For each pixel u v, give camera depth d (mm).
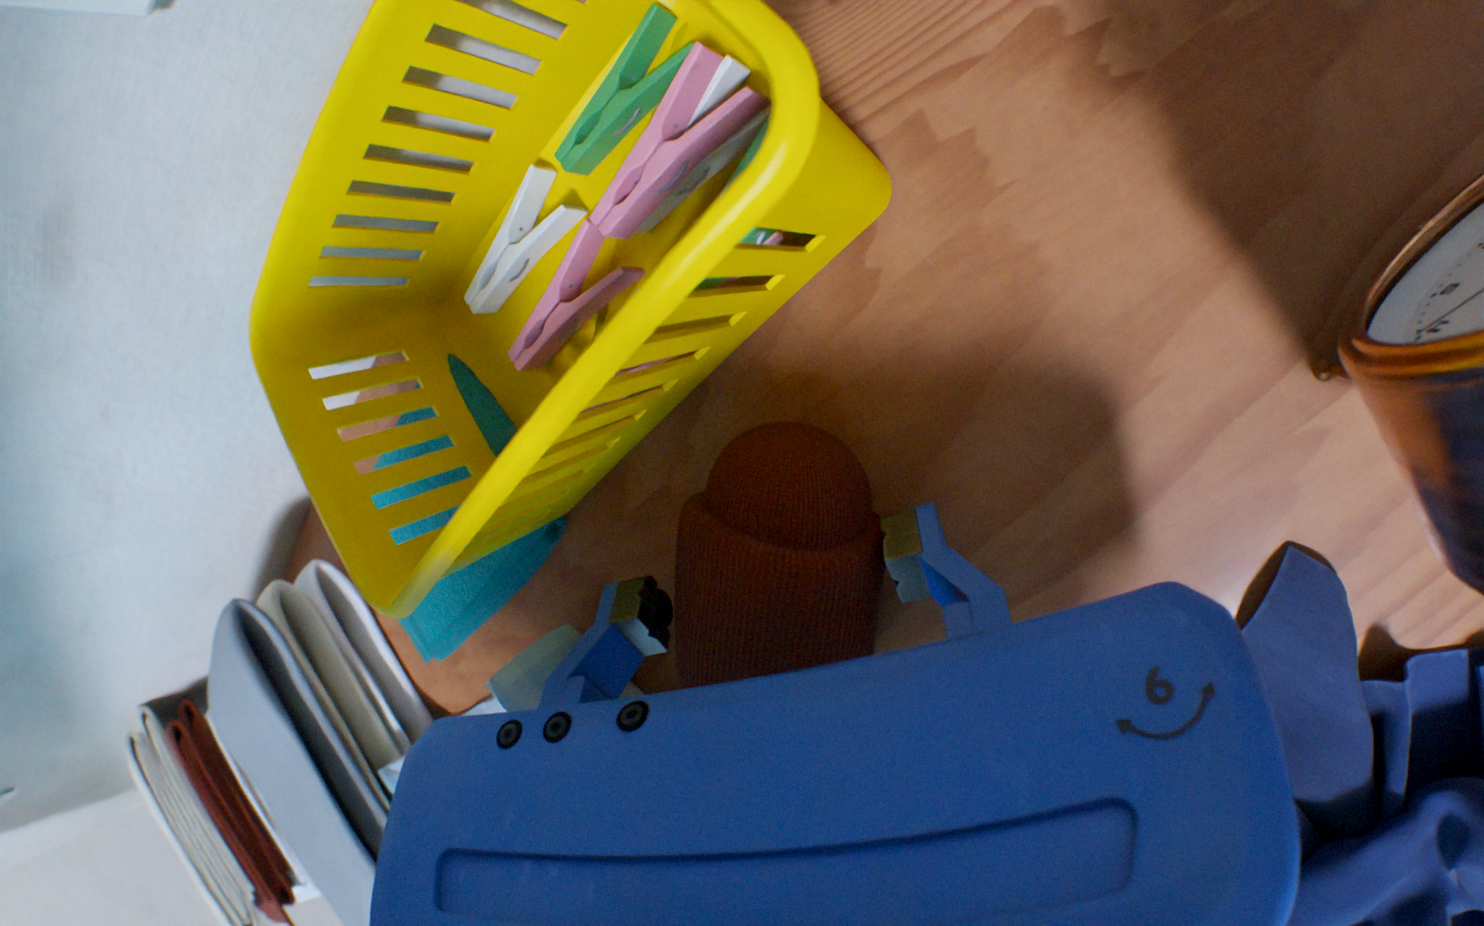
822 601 156
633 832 115
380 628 361
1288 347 124
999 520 172
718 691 133
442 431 230
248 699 291
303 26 135
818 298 183
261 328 191
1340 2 92
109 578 271
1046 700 100
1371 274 108
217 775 446
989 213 154
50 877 517
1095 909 72
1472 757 102
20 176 101
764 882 100
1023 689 104
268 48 133
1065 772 90
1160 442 146
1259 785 69
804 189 111
